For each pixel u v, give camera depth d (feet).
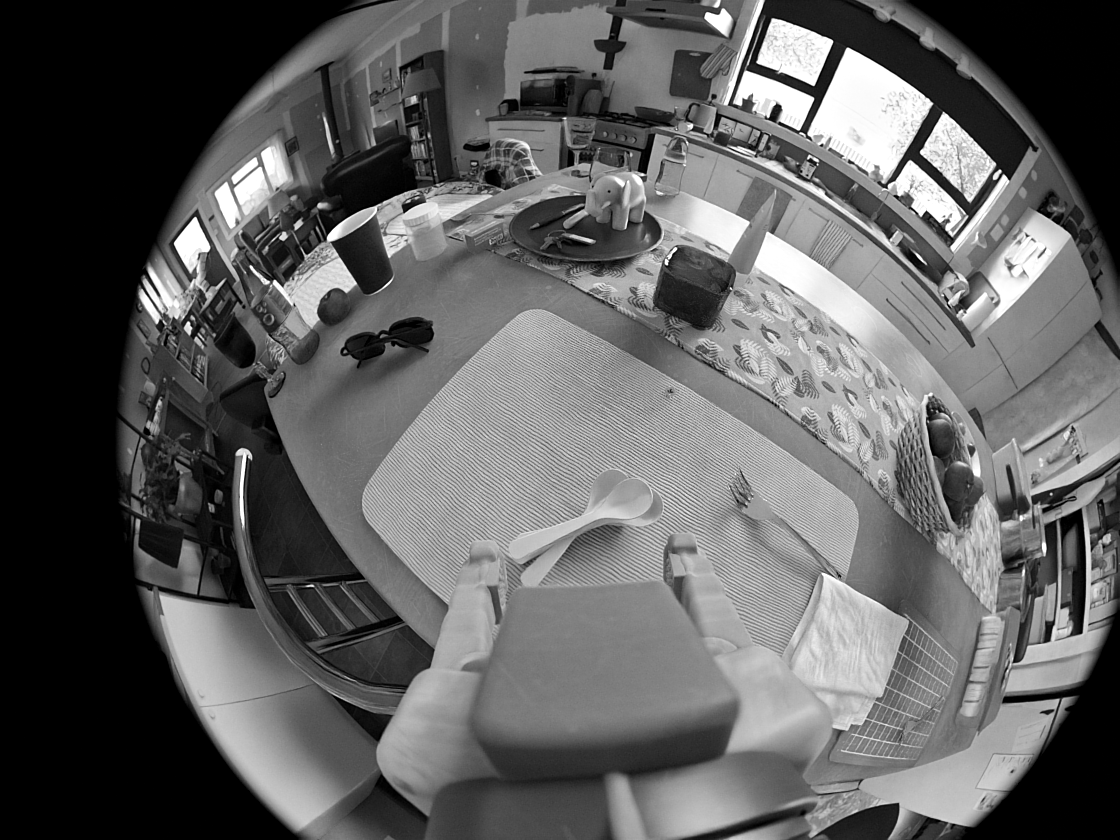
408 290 1.070
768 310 1.355
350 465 0.733
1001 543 1.092
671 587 0.427
